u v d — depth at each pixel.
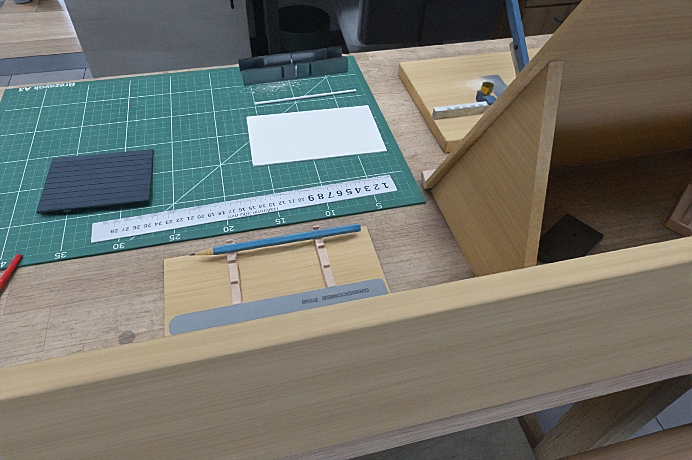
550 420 1.228
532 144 0.333
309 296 0.415
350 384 0.283
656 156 0.580
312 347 0.241
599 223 0.504
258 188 0.518
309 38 1.978
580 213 0.513
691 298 0.312
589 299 0.277
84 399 0.225
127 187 0.499
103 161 0.524
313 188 0.519
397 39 1.480
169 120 0.591
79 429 0.244
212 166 0.539
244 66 0.657
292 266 0.450
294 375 0.258
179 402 0.249
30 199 0.497
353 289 0.421
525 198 0.351
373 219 0.498
